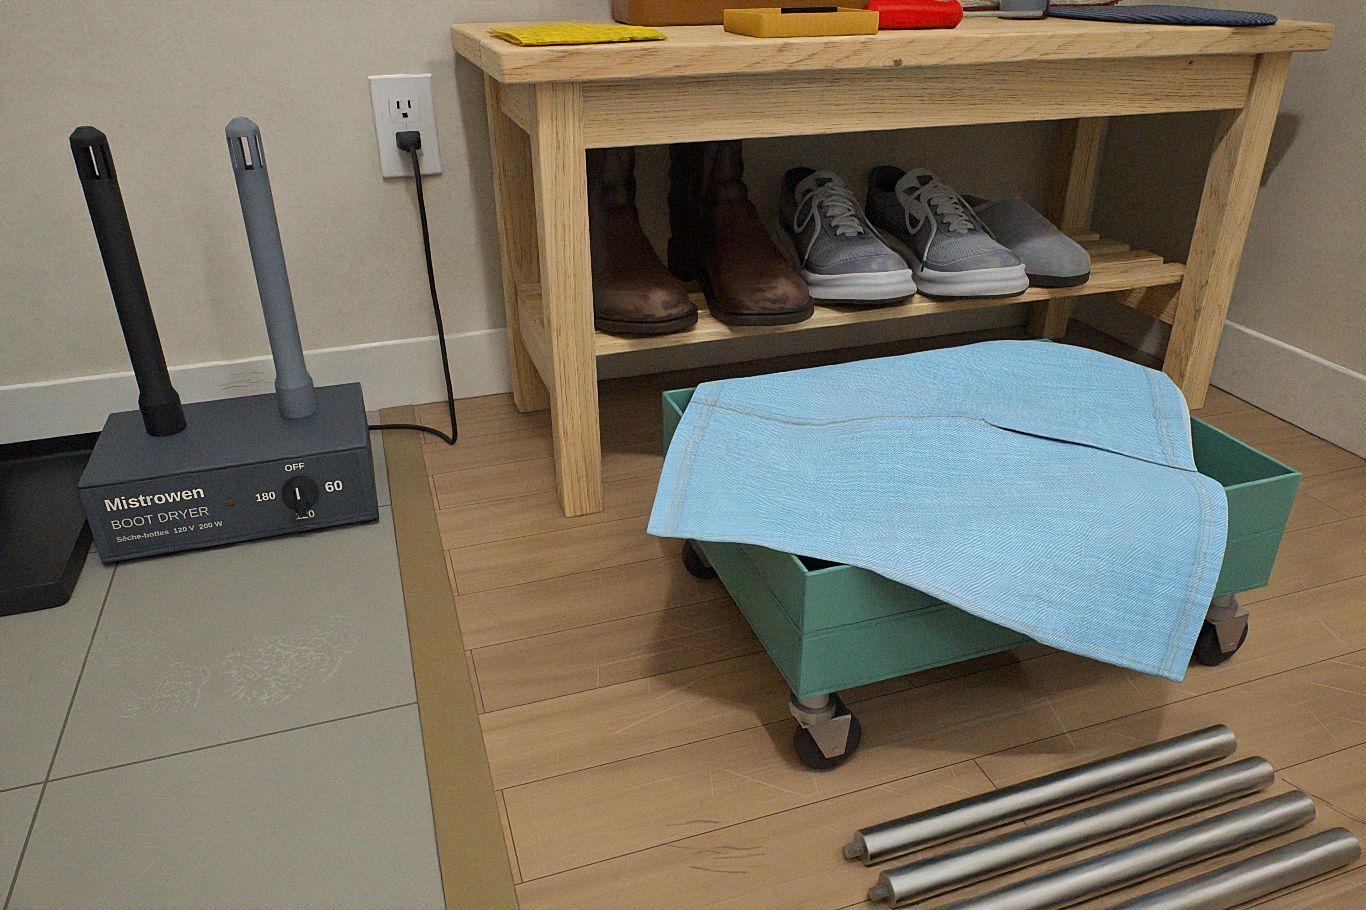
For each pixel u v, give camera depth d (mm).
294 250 1165
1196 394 1246
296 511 962
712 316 1100
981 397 848
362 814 674
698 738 739
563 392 963
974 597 612
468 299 1258
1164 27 988
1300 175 1167
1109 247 1316
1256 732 739
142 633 855
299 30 1068
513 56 797
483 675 805
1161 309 1262
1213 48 1008
